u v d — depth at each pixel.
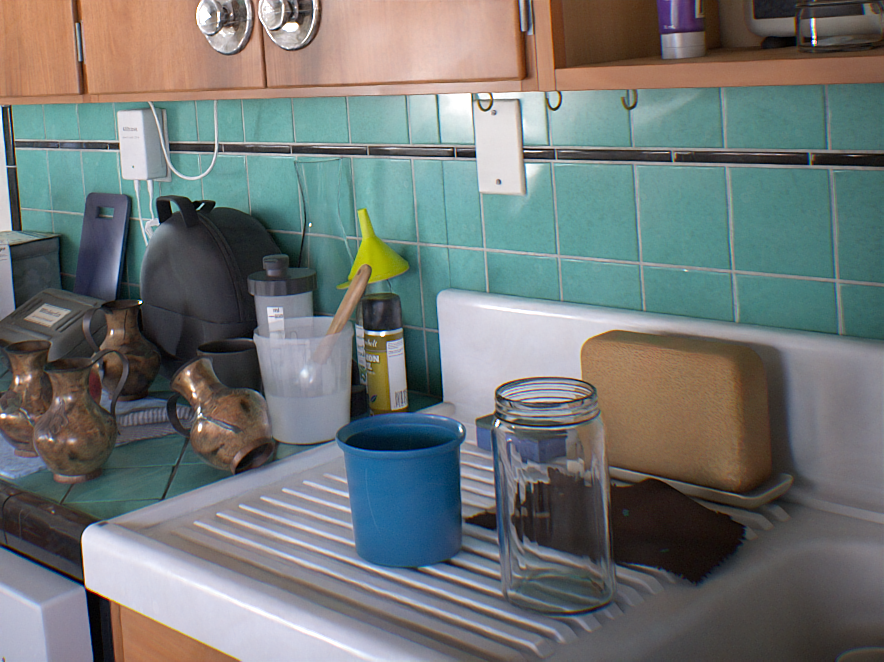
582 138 1.531
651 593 1.129
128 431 1.668
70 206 2.368
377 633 1.053
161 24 1.613
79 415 1.506
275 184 1.943
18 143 2.483
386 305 1.640
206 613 1.189
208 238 1.832
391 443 1.295
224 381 1.647
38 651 1.345
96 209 2.279
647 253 1.479
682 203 1.440
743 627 1.133
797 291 1.350
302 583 1.193
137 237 2.220
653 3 1.313
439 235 1.710
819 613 1.202
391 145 1.762
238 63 1.510
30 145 2.451
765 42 1.266
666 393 1.336
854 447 1.287
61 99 1.816
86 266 2.272
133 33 1.658
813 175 1.326
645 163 1.472
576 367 1.527
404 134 1.741
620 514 1.247
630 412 1.370
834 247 1.318
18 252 2.314
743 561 1.180
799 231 1.343
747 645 1.134
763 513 1.276
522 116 1.593
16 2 1.862
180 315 1.874
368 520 1.212
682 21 1.199
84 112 2.307
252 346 1.709
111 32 1.694
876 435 1.269
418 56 1.302
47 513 1.402
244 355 1.647
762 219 1.372
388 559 1.204
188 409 1.692
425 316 1.741
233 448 1.457
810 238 1.335
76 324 1.945
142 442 1.645
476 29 1.245
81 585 1.369
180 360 1.884
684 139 1.431
